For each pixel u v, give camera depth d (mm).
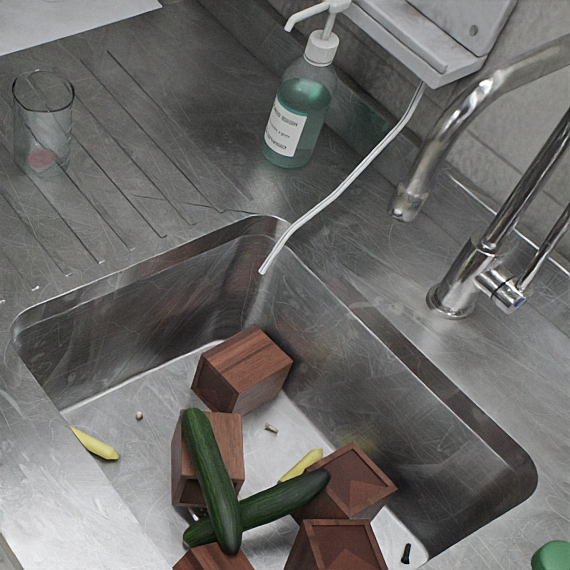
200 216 1040
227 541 955
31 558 770
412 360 973
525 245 983
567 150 816
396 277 1015
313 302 1074
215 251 1066
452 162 1041
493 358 960
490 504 963
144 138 1106
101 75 1161
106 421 1153
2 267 961
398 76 1057
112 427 1148
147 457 1128
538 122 937
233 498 973
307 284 1069
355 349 1045
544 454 895
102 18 1279
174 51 1209
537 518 852
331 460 1035
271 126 1073
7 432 841
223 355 1134
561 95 907
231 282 1148
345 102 1114
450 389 944
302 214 1059
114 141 1097
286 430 1176
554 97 914
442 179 1038
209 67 1198
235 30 1232
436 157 681
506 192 999
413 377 983
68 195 1035
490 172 1005
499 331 983
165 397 1186
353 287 1003
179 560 954
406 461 1055
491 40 929
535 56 663
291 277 1090
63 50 1183
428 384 968
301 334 1122
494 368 952
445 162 1040
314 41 987
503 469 931
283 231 1062
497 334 980
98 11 1287
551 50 668
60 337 1013
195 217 1038
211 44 1226
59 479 818
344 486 1020
